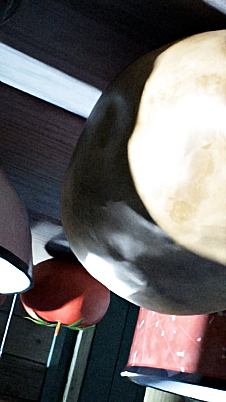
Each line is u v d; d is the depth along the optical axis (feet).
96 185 0.610
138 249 0.612
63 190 0.683
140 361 0.920
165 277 0.629
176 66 0.554
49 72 0.816
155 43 0.705
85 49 0.748
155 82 0.561
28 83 0.856
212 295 0.647
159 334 0.906
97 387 9.644
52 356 9.327
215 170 0.537
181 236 0.573
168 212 0.559
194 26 0.661
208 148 0.535
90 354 9.650
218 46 0.548
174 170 0.544
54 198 1.287
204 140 0.534
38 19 0.711
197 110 0.531
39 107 0.925
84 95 0.853
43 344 9.334
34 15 0.706
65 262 1.691
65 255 1.719
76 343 8.588
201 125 0.532
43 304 1.660
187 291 0.644
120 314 9.931
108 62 0.763
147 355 0.911
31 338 9.265
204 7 0.630
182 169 0.543
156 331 0.911
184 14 0.647
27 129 0.998
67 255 1.714
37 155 1.091
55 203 1.316
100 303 1.698
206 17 0.643
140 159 0.556
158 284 0.642
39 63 0.801
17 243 0.916
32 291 1.672
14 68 0.827
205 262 0.599
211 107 0.526
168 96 0.545
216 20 0.644
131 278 0.651
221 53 0.541
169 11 0.647
